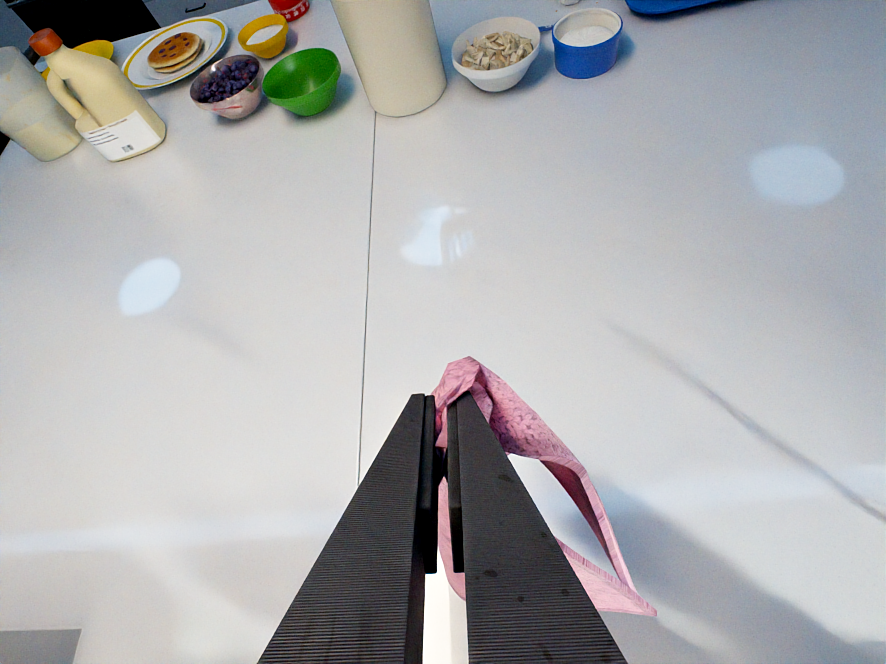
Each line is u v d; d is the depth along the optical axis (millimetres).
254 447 489
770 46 610
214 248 645
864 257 450
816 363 414
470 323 506
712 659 334
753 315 446
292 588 416
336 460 464
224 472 482
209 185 714
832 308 434
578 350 466
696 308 461
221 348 560
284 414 500
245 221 658
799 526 360
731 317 450
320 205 642
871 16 599
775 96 568
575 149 594
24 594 464
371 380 498
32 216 775
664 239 505
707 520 375
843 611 331
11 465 543
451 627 377
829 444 382
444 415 94
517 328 491
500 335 492
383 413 477
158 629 422
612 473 406
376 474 77
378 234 594
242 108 750
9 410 583
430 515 72
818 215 481
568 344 471
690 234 502
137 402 548
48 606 453
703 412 414
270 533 443
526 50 648
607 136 593
